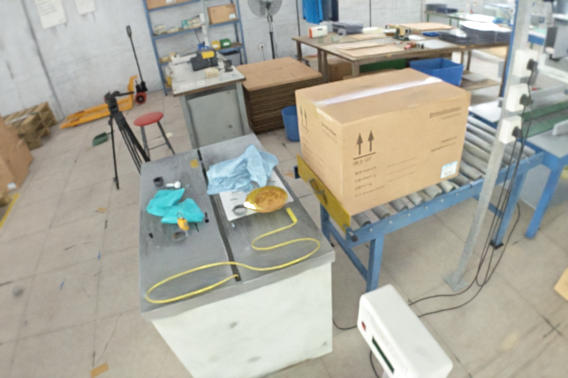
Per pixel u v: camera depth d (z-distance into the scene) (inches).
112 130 97.07
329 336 49.09
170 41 193.65
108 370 54.13
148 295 33.91
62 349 57.54
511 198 64.07
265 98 126.06
